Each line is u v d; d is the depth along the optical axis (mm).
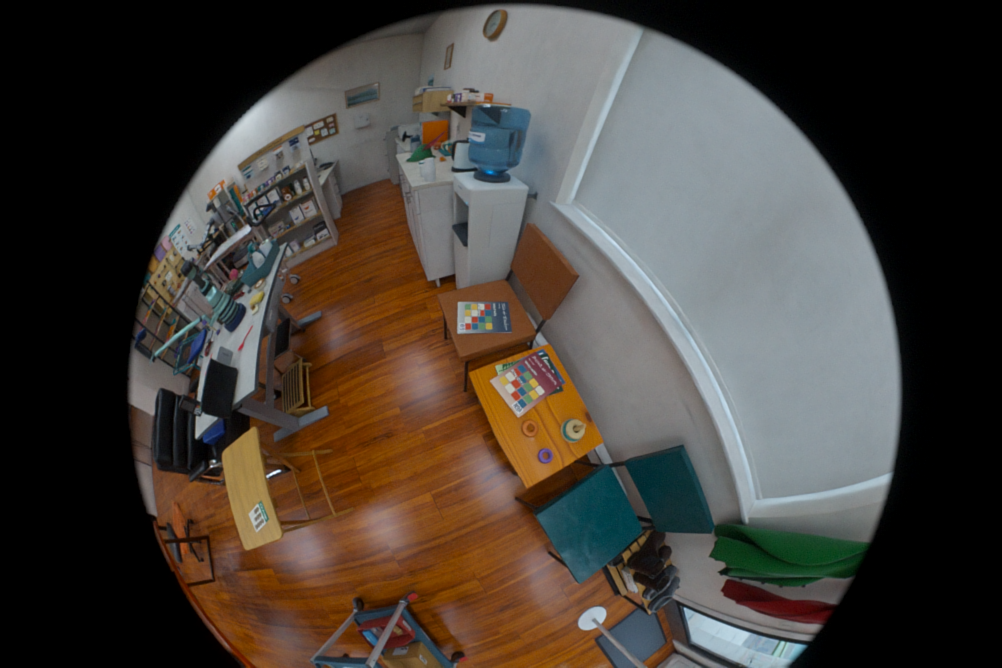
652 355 743
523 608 987
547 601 1024
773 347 346
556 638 908
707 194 317
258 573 542
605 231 744
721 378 556
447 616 890
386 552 980
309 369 1240
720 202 298
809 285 170
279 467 878
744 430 505
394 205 2080
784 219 150
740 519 475
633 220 607
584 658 832
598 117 376
